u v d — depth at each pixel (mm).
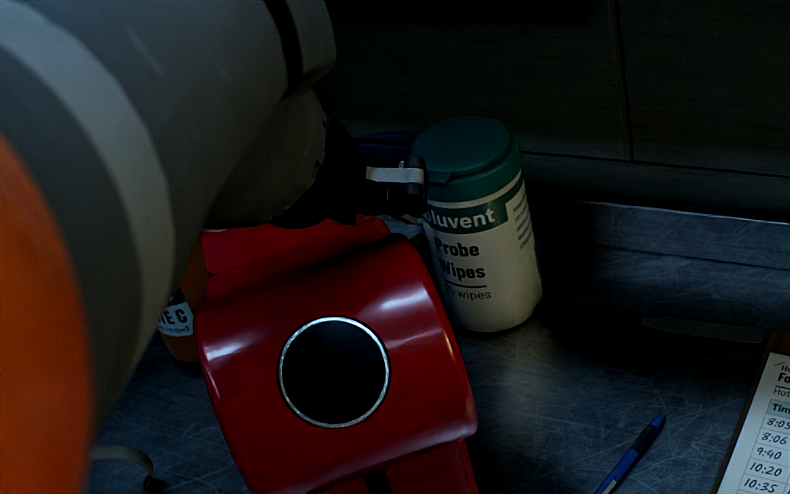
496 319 946
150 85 257
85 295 159
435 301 568
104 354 179
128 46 257
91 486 916
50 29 227
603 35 877
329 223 760
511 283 924
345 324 562
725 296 923
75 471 106
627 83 899
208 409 967
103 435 971
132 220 220
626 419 834
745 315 896
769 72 820
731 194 925
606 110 931
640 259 995
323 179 531
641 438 800
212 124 285
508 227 887
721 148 896
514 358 926
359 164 566
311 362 558
